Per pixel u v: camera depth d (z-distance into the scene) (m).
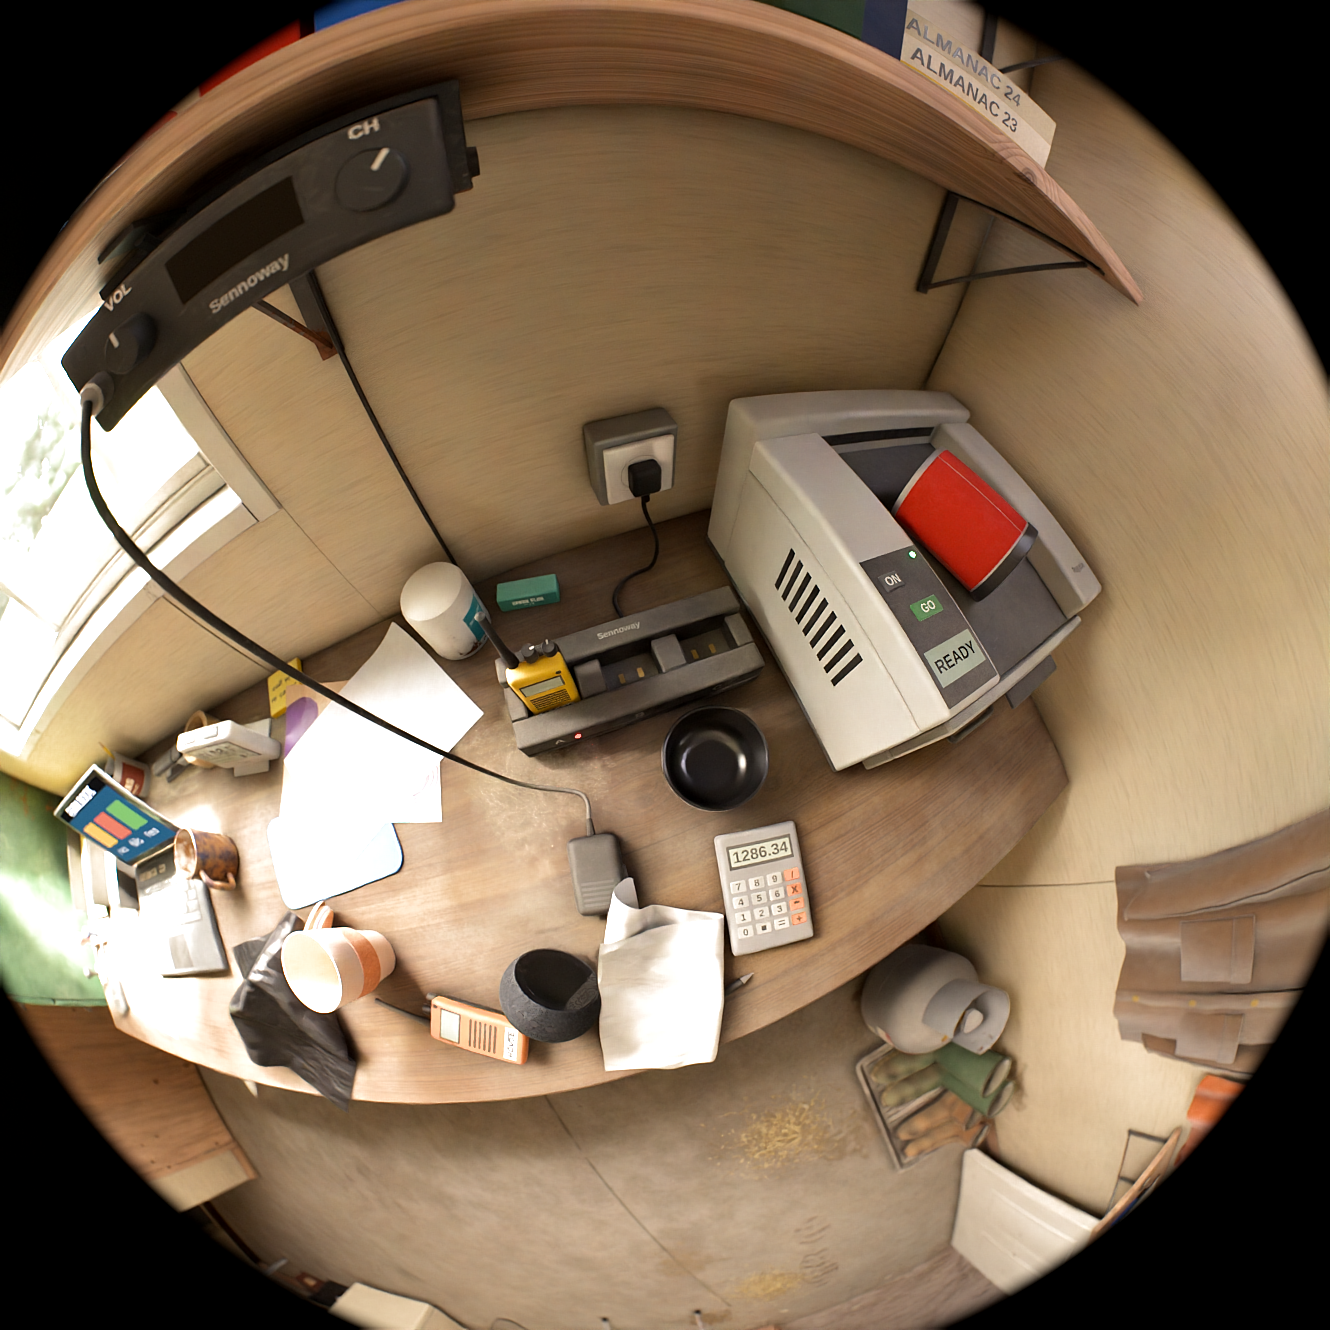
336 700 0.211
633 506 0.591
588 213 0.216
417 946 0.376
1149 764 0.301
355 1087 0.260
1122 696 0.349
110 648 0.250
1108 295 0.146
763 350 0.411
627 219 0.230
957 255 0.285
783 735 0.498
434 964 0.368
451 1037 0.303
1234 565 0.129
